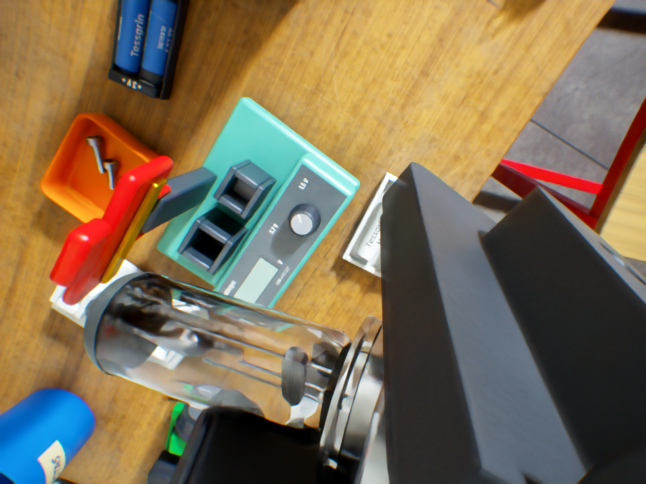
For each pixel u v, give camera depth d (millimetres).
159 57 270
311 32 272
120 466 420
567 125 1109
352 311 340
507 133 284
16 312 366
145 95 294
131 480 426
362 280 330
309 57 278
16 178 323
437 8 262
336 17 268
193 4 272
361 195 307
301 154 281
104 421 402
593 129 1107
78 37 285
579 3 256
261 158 285
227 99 291
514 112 279
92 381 386
